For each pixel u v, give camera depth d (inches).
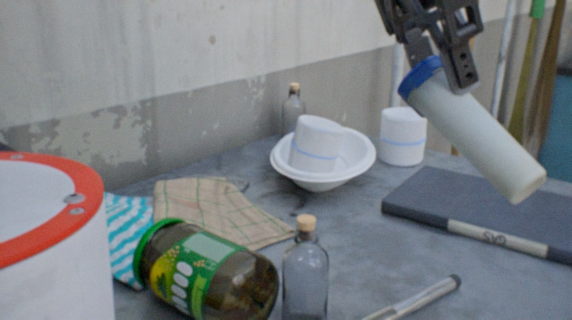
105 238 9.23
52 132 26.51
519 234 24.38
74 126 27.29
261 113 37.78
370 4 45.30
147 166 31.22
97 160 28.68
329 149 30.30
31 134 25.78
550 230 24.82
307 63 40.54
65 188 9.25
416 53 19.58
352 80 45.78
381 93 50.00
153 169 31.60
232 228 25.19
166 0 29.78
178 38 30.91
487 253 24.19
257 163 33.80
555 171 94.10
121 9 27.85
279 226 25.63
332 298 20.79
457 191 28.56
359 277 22.15
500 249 24.55
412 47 19.49
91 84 27.49
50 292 7.86
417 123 32.97
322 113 43.47
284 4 37.17
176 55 31.05
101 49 27.50
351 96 46.21
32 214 8.36
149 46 29.56
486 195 28.17
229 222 25.50
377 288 21.47
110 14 27.45
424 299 20.11
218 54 33.51
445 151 64.47
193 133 33.34
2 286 7.29
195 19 31.55
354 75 45.84
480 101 69.37
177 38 30.86
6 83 24.48
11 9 24.02
